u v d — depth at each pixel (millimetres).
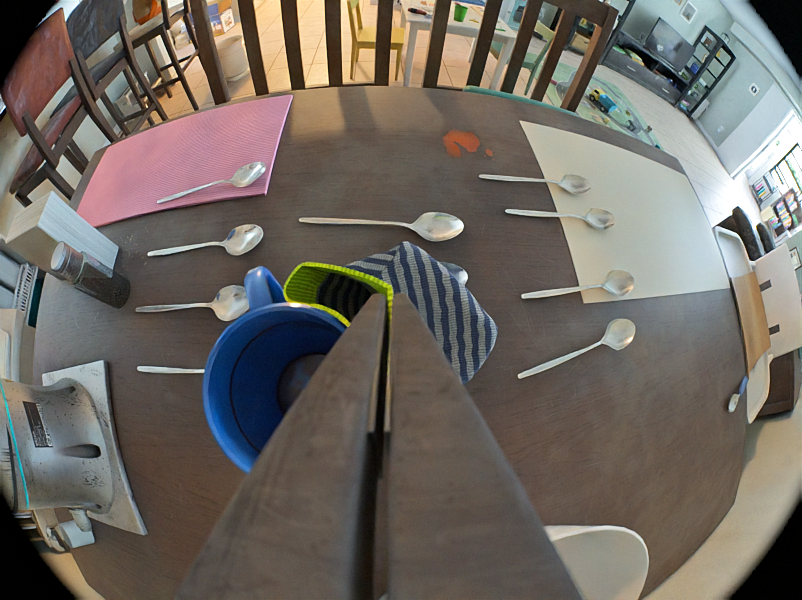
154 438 168
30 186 320
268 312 132
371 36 1216
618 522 173
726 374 239
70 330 179
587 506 181
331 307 182
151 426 171
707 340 254
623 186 317
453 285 216
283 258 235
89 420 138
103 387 164
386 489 183
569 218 279
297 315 144
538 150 312
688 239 309
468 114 321
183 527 142
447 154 291
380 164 277
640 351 237
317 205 255
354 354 77
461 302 214
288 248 238
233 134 275
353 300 200
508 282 247
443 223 253
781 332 281
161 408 178
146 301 207
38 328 163
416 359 74
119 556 95
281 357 190
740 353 256
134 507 131
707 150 2201
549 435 205
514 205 277
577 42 2038
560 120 348
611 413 214
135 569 96
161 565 114
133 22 691
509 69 528
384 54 494
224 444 108
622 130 1653
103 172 248
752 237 649
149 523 133
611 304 251
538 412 211
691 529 152
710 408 220
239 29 1798
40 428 70
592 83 1900
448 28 1038
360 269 224
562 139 329
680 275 280
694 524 155
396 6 2080
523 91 1596
